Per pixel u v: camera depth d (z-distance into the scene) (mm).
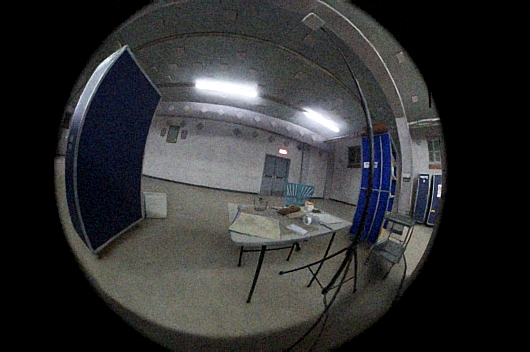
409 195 766
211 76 2937
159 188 3170
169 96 3898
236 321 292
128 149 745
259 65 2373
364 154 1436
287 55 1805
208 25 915
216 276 755
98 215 289
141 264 483
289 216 789
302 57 1641
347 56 1030
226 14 647
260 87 3350
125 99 472
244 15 724
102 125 303
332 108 3451
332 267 841
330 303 206
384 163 994
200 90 3750
